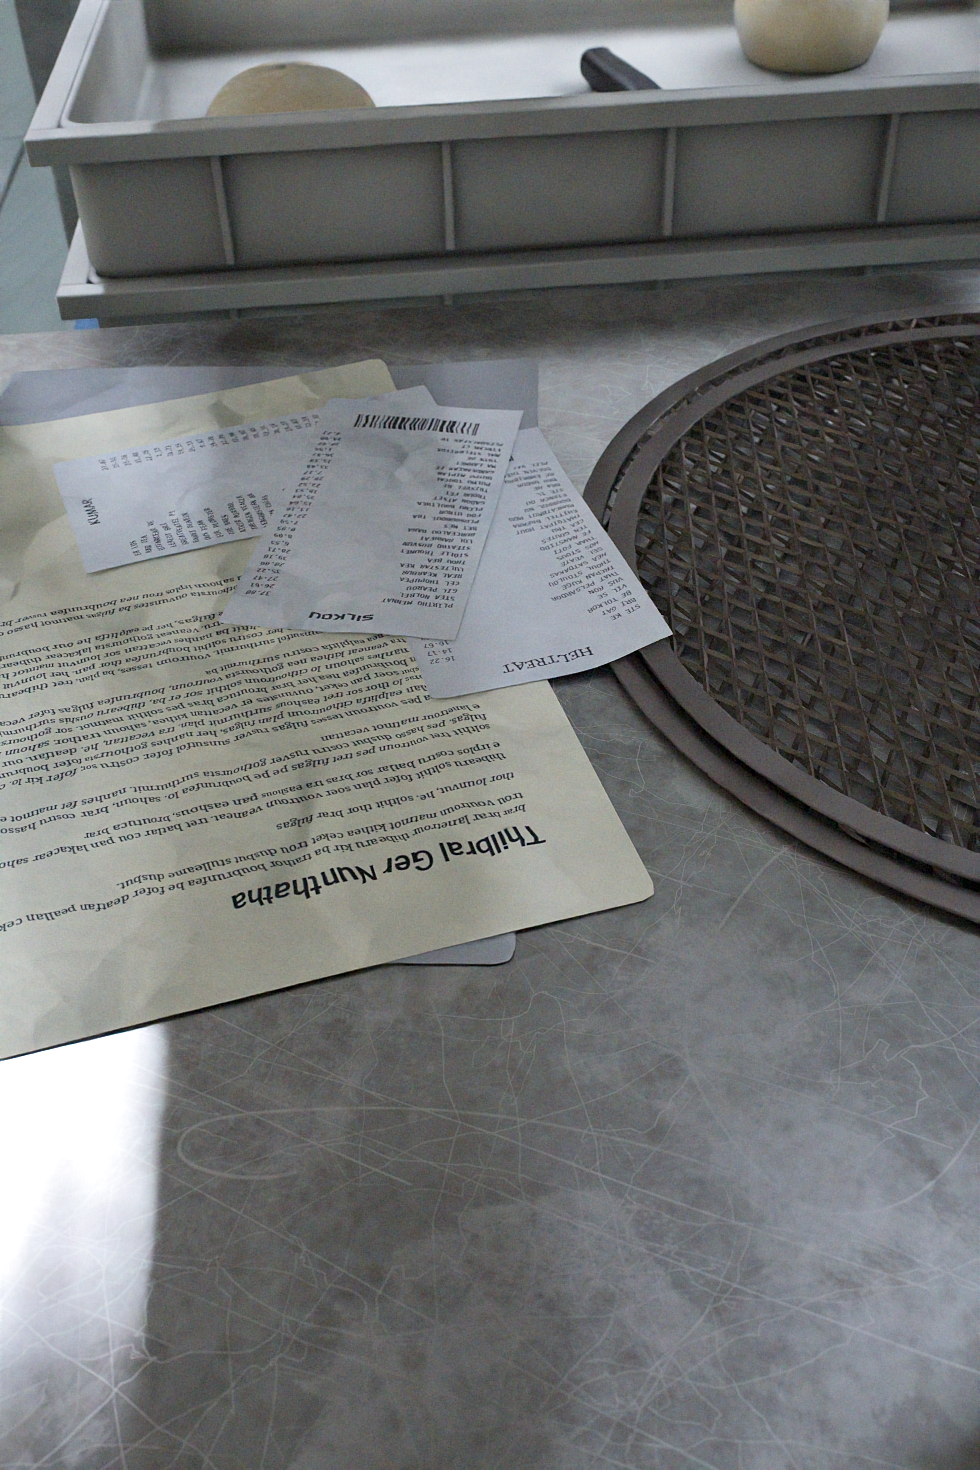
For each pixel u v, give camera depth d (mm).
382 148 648
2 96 1578
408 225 672
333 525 495
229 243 662
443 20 935
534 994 345
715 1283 290
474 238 679
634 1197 304
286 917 364
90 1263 297
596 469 516
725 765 399
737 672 433
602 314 614
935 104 646
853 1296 287
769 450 517
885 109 646
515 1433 269
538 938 358
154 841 385
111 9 779
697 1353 279
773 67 858
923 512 495
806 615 453
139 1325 287
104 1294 292
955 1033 333
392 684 432
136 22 865
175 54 920
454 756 407
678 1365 278
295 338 605
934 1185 305
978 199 689
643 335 599
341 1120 321
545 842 381
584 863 375
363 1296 290
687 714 420
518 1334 283
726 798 393
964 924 358
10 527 501
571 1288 290
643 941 356
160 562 483
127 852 383
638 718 419
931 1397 272
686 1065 329
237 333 610
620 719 419
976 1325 282
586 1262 294
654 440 524
